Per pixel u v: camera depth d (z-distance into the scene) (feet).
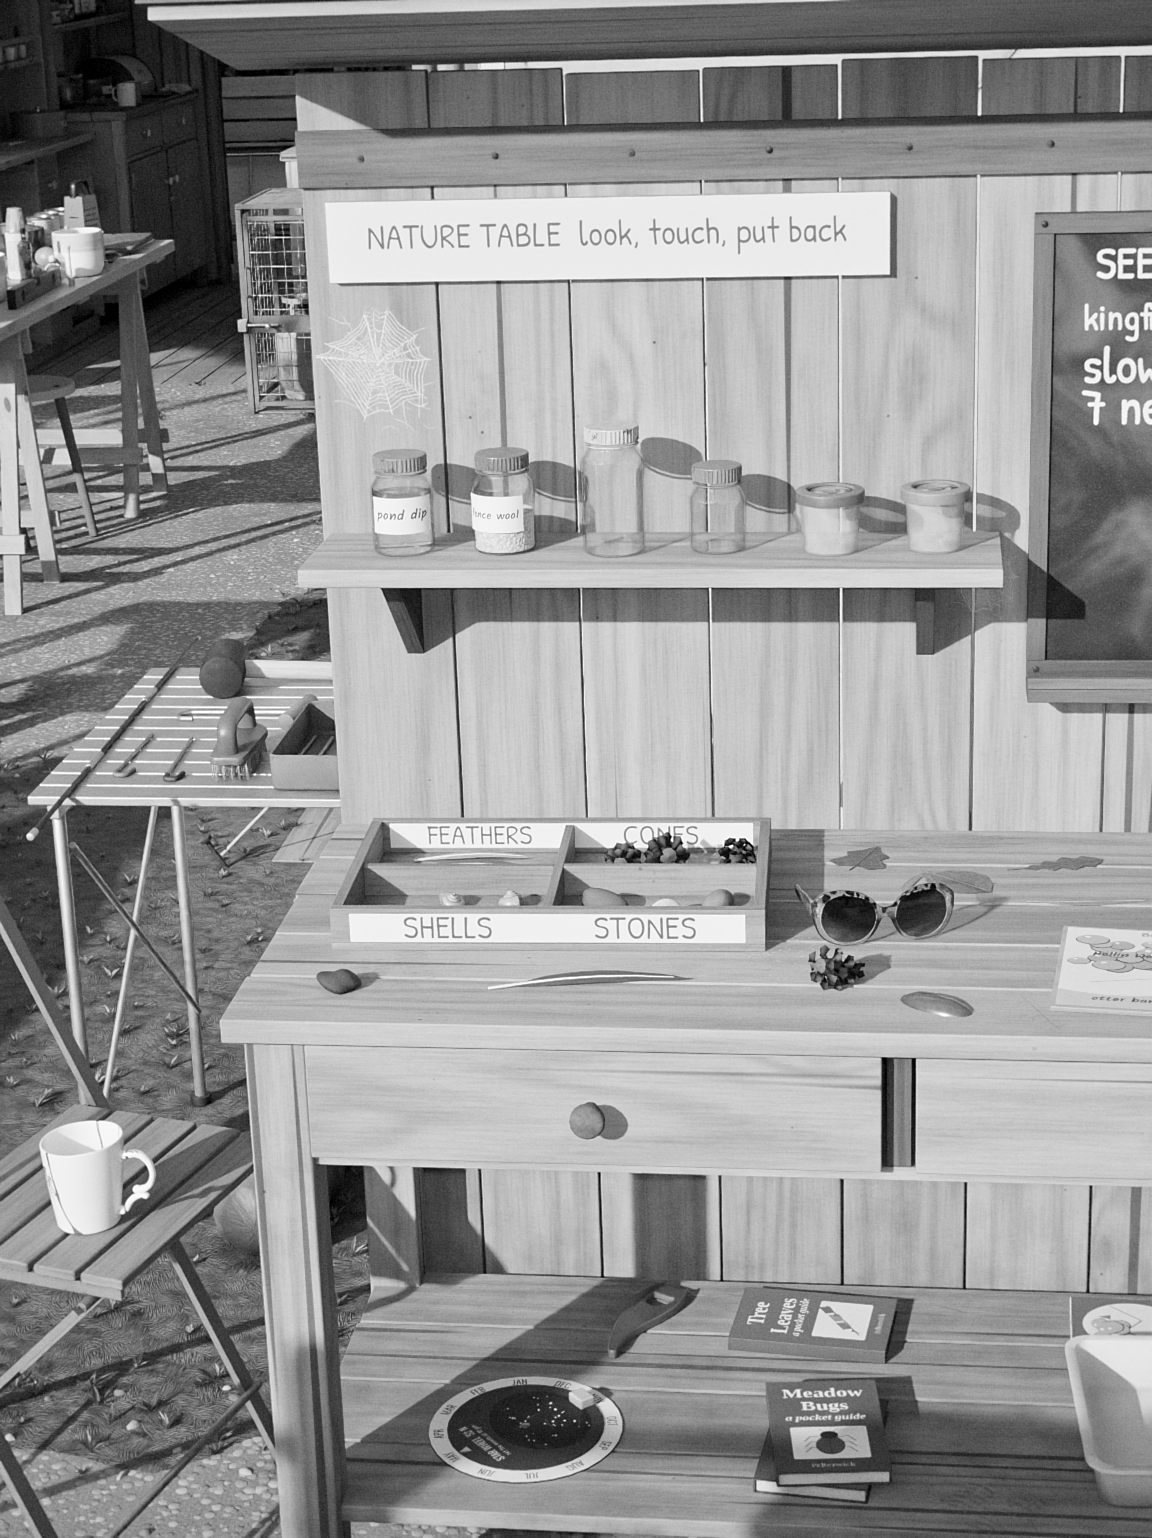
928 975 8.783
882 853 9.860
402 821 9.934
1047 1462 9.402
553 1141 8.648
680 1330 10.326
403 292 9.752
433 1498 9.320
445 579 9.484
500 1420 9.745
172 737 12.370
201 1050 13.989
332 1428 9.150
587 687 10.128
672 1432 9.661
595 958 9.014
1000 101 9.288
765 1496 9.265
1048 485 9.605
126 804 11.592
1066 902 9.343
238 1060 14.578
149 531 26.472
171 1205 9.730
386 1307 10.566
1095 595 9.718
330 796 11.505
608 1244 10.843
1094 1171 8.445
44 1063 14.625
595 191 9.555
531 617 10.071
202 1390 11.408
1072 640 9.780
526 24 8.740
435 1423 9.754
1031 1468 9.382
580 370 9.759
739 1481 9.356
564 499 9.915
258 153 47.329
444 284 9.724
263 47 9.184
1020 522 9.731
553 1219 10.839
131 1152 9.503
